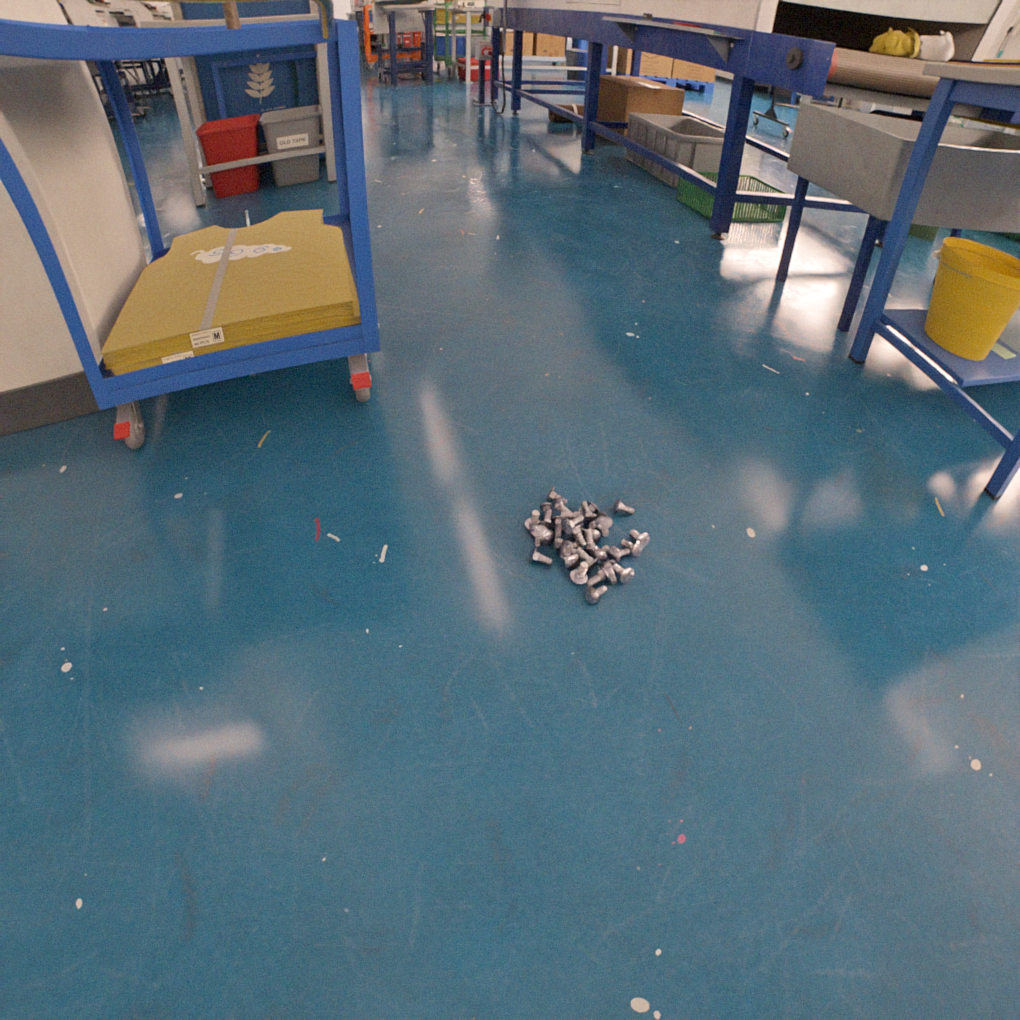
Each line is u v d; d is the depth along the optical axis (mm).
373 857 729
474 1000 609
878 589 1068
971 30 1856
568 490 1220
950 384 1340
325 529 1125
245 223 2330
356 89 922
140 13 5726
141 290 1332
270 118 2647
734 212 2574
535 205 2442
